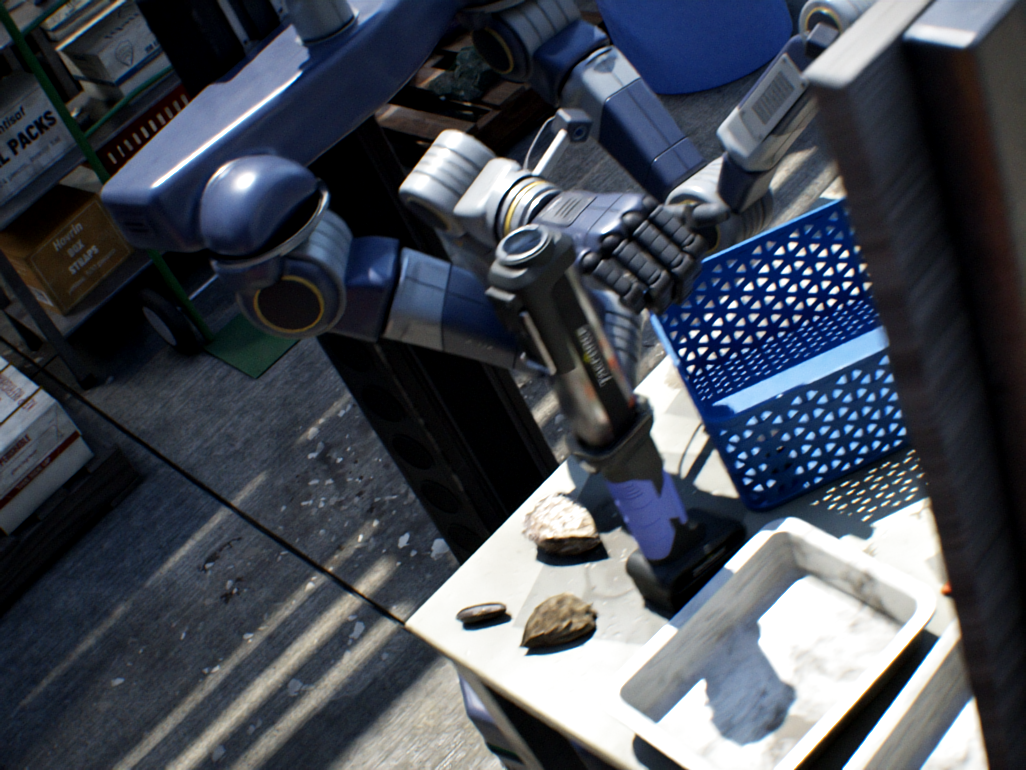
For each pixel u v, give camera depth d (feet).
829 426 3.494
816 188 9.418
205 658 8.252
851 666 3.155
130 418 10.594
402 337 4.328
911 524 3.412
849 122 1.150
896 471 3.562
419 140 11.319
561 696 3.443
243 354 10.585
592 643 3.536
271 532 8.926
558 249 2.890
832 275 4.011
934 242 1.268
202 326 10.792
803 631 3.288
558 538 3.749
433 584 8.008
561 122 3.719
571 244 2.904
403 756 7.125
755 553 3.360
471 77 11.386
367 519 8.652
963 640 1.642
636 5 10.560
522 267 2.864
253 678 7.972
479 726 6.157
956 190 1.232
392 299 4.202
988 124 1.144
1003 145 1.161
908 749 2.886
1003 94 1.141
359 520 8.673
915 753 2.897
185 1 4.379
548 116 11.526
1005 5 1.118
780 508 3.630
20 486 9.267
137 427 10.459
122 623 8.793
